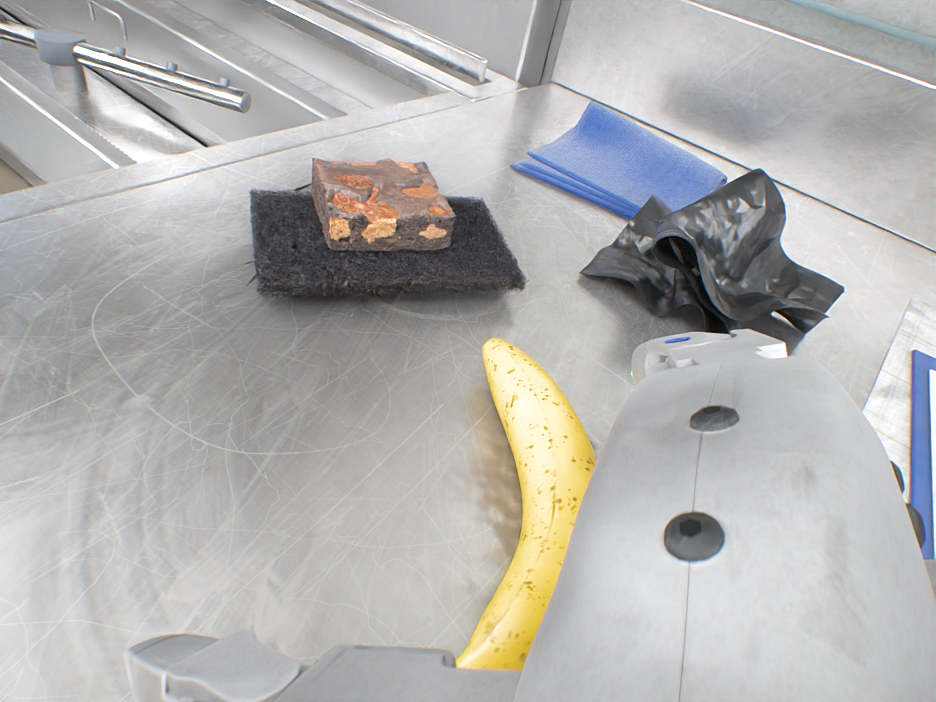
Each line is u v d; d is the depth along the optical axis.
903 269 0.524
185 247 0.364
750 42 0.585
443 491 0.270
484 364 0.316
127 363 0.291
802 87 0.574
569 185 0.516
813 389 0.083
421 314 0.359
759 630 0.054
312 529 0.245
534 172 0.524
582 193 0.510
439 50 0.697
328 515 0.251
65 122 0.636
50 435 0.255
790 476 0.066
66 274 0.328
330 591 0.228
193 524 0.237
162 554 0.227
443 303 0.371
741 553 0.060
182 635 0.121
